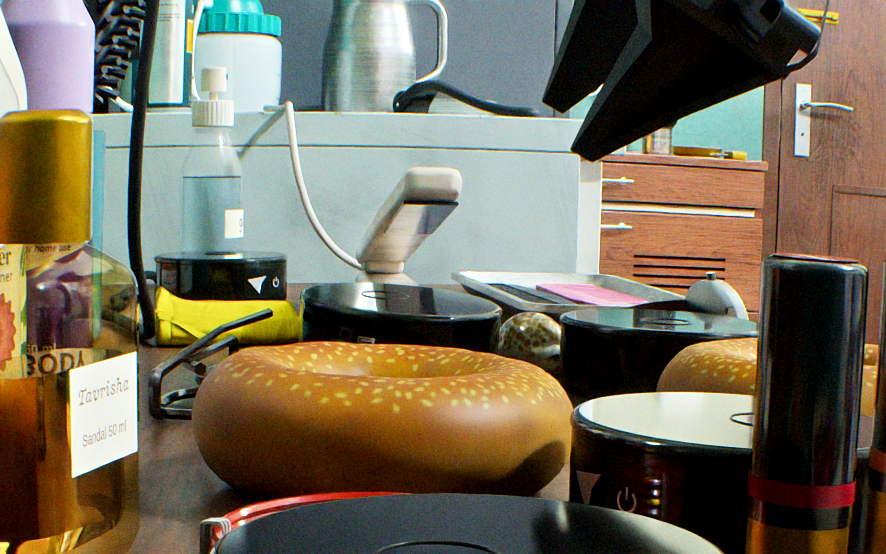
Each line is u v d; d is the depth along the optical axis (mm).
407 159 1035
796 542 260
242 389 366
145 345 686
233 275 837
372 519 243
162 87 1015
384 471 353
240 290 841
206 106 925
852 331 252
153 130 1008
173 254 872
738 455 313
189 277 838
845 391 254
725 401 375
